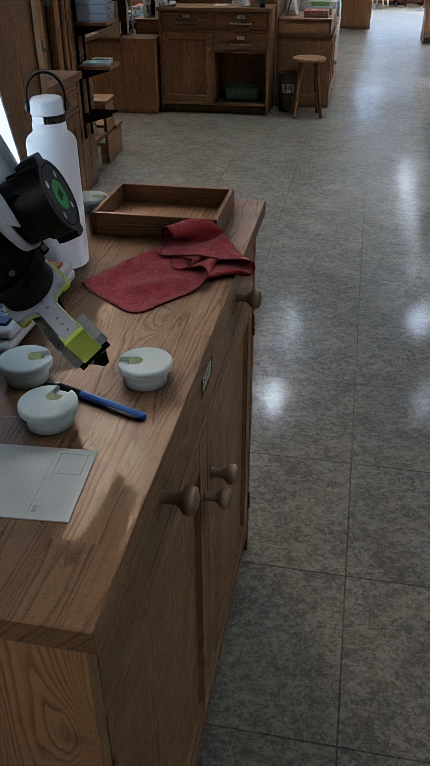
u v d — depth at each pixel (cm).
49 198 57.5
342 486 208.6
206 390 104.1
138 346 92.3
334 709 149.7
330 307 304.8
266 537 191.5
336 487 208.2
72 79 288.0
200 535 112.5
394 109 620.6
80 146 307.6
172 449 77.4
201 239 120.0
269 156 499.6
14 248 62.8
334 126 570.8
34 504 67.3
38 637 56.8
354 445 224.8
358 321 294.0
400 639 164.2
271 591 176.1
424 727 146.3
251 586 177.5
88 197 133.4
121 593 68.6
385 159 491.7
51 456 73.3
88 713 64.0
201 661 128.9
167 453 75.1
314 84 596.2
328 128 565.5
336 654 160.9
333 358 269.4
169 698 103.9
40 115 101.0
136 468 71.8
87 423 78.2
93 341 64.5
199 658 128.1
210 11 568.2
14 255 62.6
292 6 640.4
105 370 87.4
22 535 64.0
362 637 164.7
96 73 405.2
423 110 616.7
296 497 204.7
